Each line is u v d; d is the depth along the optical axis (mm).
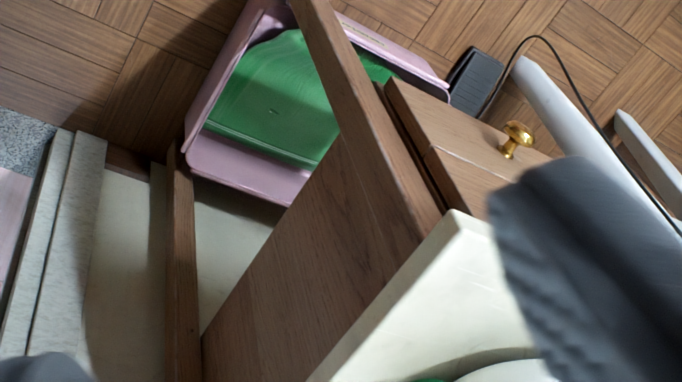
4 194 1146
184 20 1021
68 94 1057
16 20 968
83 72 1039
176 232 940
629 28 1193
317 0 780
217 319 780
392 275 502
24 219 935
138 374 786
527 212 56
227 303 770
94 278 869
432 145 522
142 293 897
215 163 1098
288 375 588
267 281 694
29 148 1101
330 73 644
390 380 435
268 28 1053
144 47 1034
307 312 597
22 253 861
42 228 888
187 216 985
